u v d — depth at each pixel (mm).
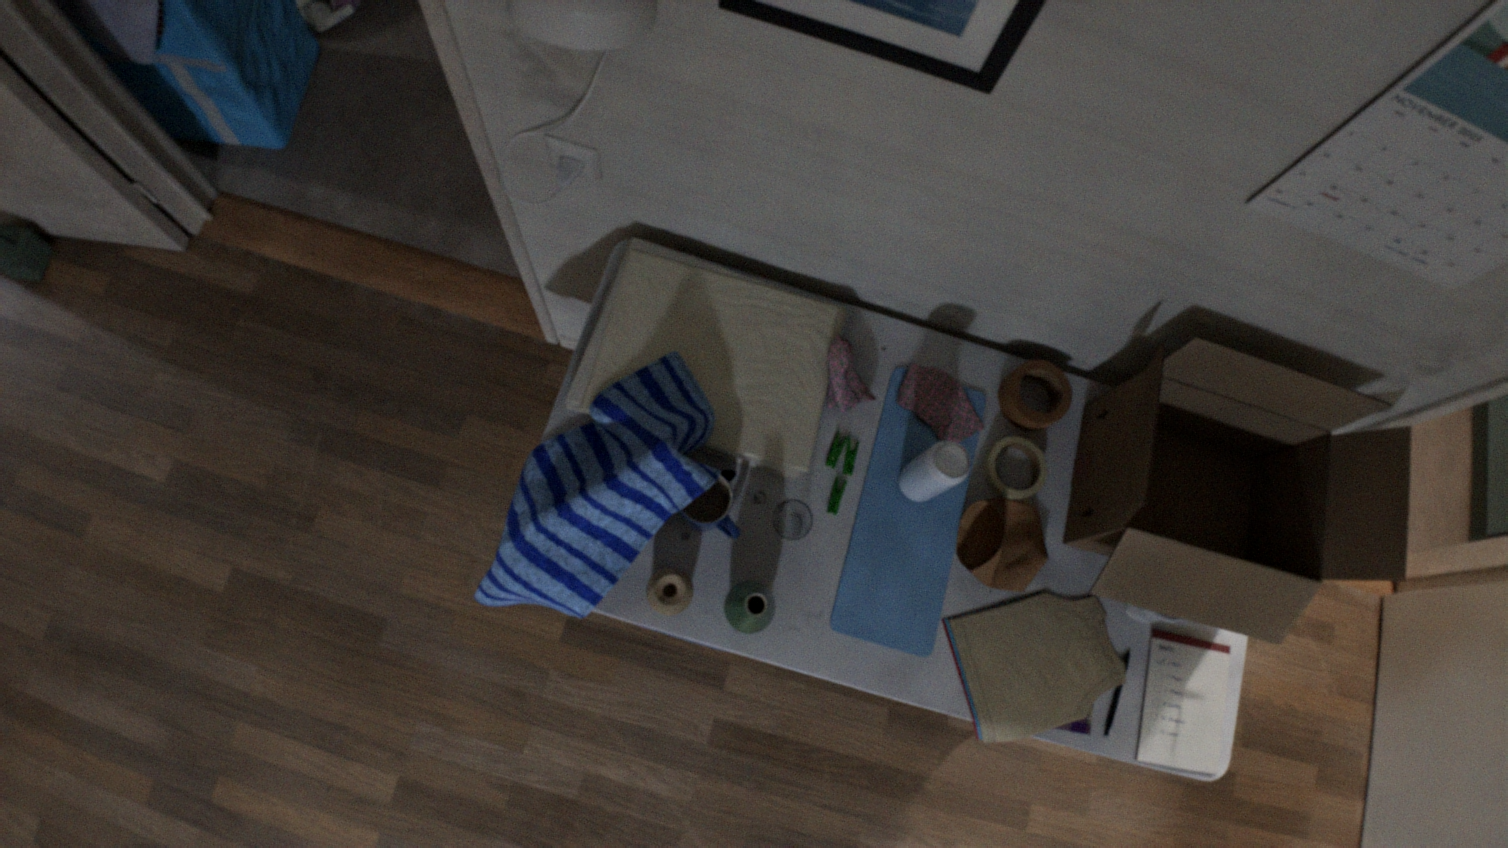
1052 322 1304
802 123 1010
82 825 1658
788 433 1289
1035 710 1252
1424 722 1905
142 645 1781
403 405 2002
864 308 1442
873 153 1027
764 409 1295
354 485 1938
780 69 928
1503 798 1607
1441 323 990
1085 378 1417
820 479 1314
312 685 1811
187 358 1965
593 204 1356
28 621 1755
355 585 1880
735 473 1287
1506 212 765
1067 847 1911
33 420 1875
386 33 2269
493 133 1227
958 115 918
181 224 2000
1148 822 1948
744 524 1280
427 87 2237
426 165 2175
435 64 2259
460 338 2063
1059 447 1377
